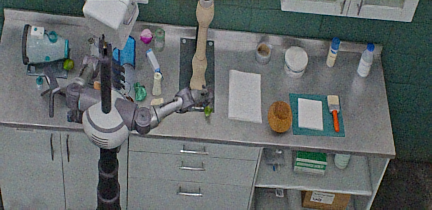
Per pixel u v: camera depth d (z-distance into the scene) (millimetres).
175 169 4405
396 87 4845
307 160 4529
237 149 4278
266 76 4423
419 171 5332
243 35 4503
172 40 4480
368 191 4605
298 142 4206
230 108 4261
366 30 4504
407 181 5276
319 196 4838
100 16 3098
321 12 3971
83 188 4530
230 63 4442
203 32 3962
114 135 3535
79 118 3844
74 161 4350
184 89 3661
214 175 4445
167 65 4378
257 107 4285
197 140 4157
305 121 4273
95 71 3786
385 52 4630
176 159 4340
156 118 3573
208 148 4271
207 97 3820
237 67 4433
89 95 3569
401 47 4602
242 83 4362
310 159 4526
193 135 4147
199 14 3869
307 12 3971
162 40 4365
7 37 4344
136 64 4355
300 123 4262
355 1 3921
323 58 4547
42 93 4143
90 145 4250
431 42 4575
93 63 3785
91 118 3538
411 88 4852
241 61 4460
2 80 4187
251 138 4183
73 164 4369
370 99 4426
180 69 4364
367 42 4572
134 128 3584
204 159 4340
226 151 4290
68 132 4172
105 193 3950
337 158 4628
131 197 4596
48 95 4171
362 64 4428
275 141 4191
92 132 3535
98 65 3805
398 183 5258
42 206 4655
